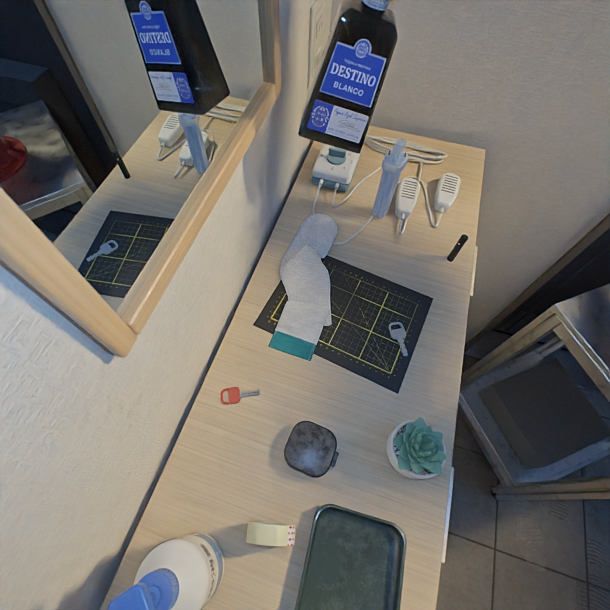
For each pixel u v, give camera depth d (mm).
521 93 669
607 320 779
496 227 941
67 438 278
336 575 403
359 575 403
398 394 505
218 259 471
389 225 652
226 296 542
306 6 523
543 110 681
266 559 414
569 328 782
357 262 612
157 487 449
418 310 566
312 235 635
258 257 649
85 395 285
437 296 581
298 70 570
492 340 1577
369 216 662
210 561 349
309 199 682
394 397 503
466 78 677
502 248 994
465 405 1304
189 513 435
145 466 432
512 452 1218
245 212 519
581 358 779
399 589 387
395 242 633
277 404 498
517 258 1007
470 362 1533
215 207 418
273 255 619
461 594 1158
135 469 408
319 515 429
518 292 1122
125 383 337
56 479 280
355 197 684
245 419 488
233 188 453
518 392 1213
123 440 363
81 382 276
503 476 1193
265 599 396
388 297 577
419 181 704
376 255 620
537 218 880
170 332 397
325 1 606
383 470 458
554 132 707
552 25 576
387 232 644
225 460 464
